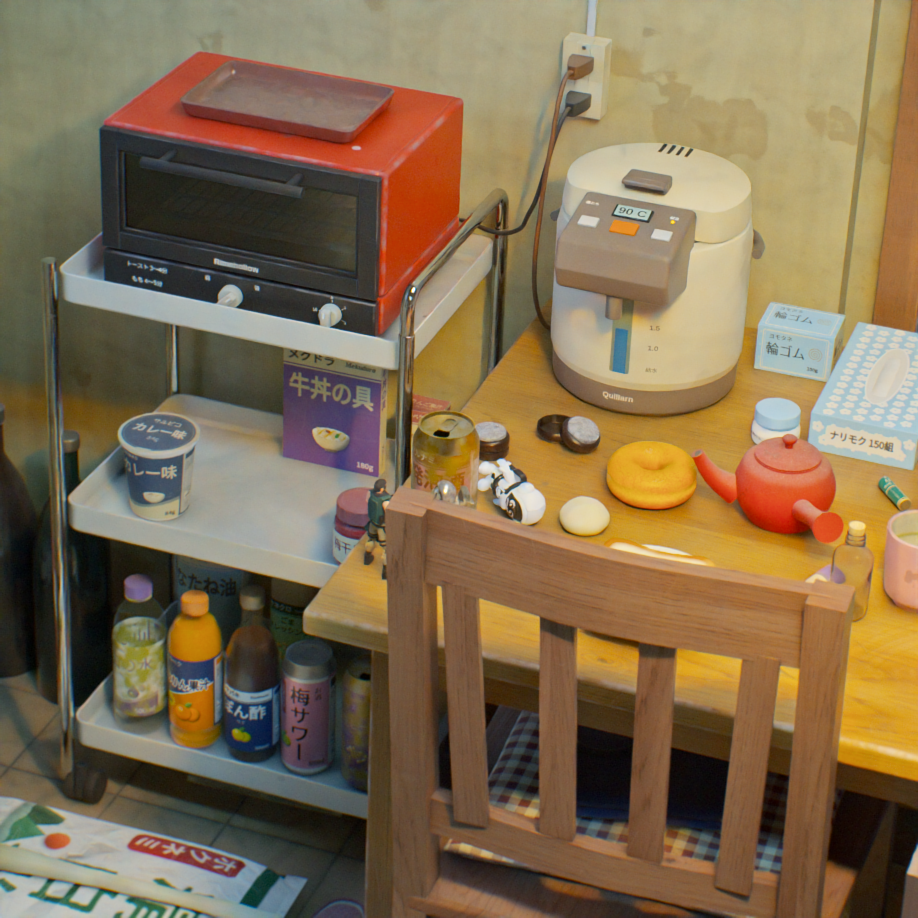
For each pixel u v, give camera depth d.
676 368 2.753
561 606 2.165
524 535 2.154
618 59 2.926
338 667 3.346
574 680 2.217
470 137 3.029
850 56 2.834
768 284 2.984
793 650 2.125
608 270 2.635
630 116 2.951
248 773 3.101
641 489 2.593
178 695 3.140
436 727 2.342
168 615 3.388
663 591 2.127
